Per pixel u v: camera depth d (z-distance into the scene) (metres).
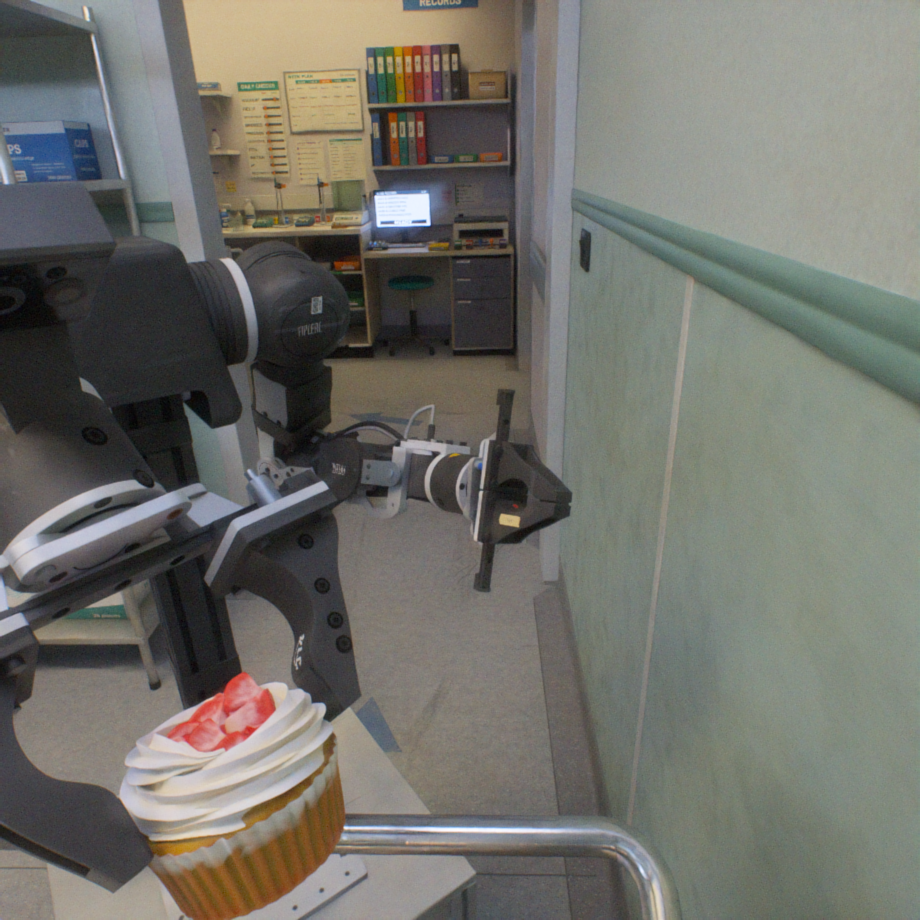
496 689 1.772
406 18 4.392
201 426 2.023
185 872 0.182
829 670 0.464
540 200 2.675
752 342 0.588
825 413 0.464
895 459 0.386
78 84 1.647
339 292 0.634
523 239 4.017
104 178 1.736
